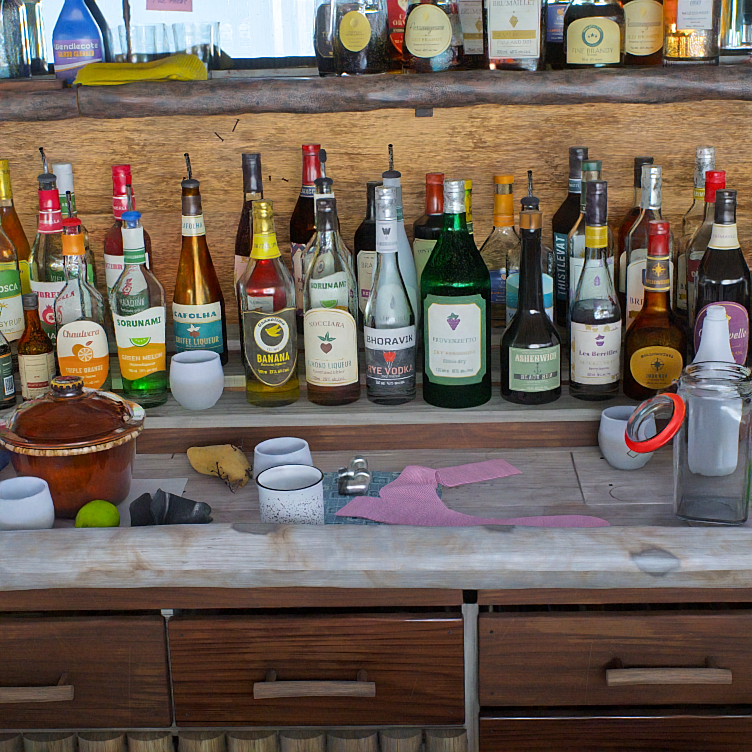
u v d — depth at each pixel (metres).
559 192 2.458
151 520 1.922
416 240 2.407
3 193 2.404
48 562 1.786
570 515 1.946
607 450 2.103
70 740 1.920
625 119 2.421
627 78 2.150
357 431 2.217
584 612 1.856
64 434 1.936
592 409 2.189
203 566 1.779
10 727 1.922
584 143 2.437
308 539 1.779
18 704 1.911
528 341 2.183
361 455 2.126
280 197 2.483
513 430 2.208
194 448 2.142
